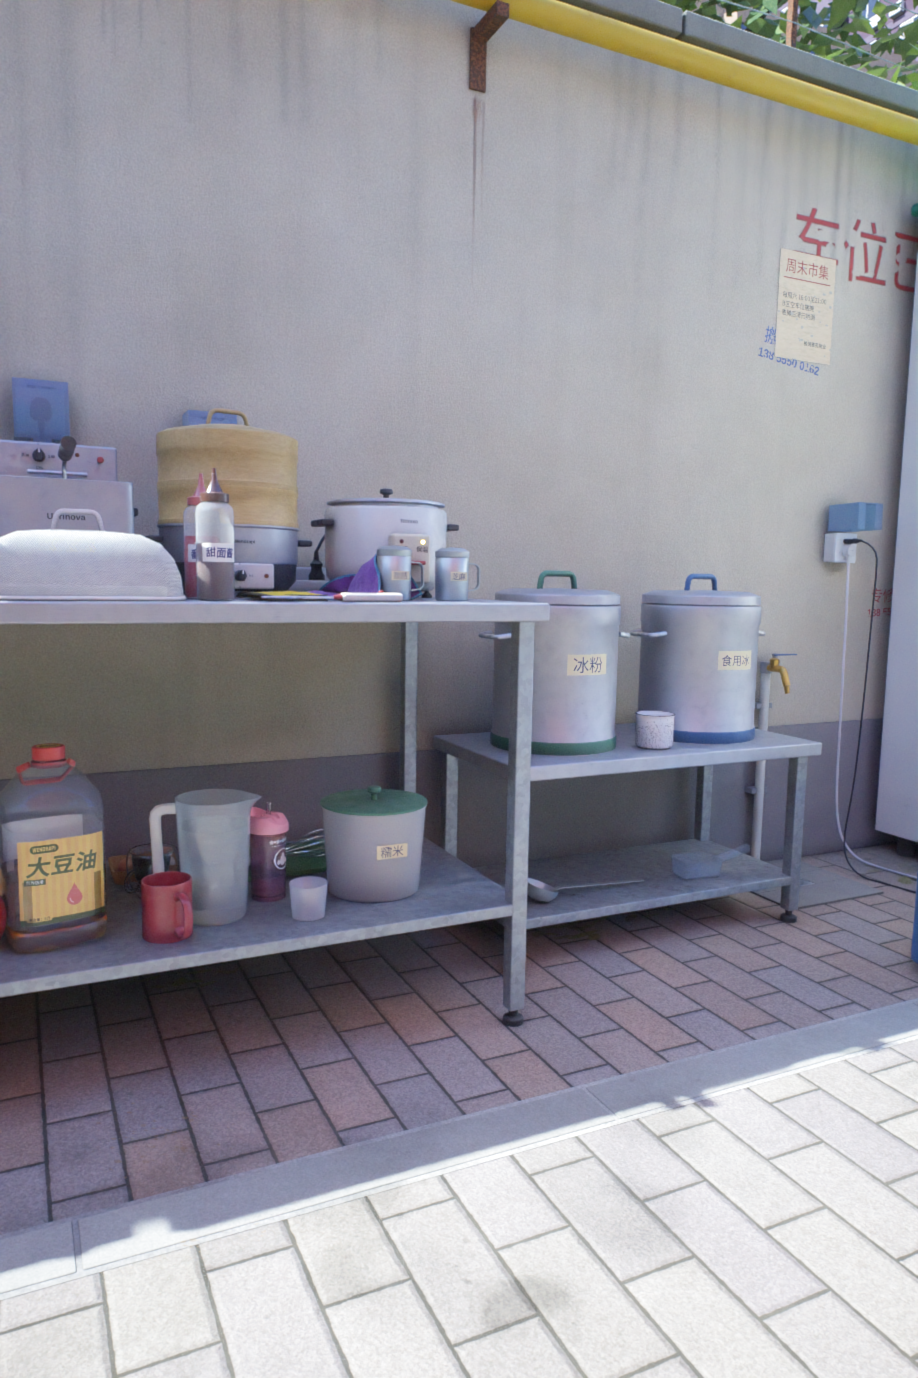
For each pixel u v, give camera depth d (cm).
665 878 229.2
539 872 232.2
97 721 196.7
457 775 226.8
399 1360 101.3
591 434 240.3
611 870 234.8
